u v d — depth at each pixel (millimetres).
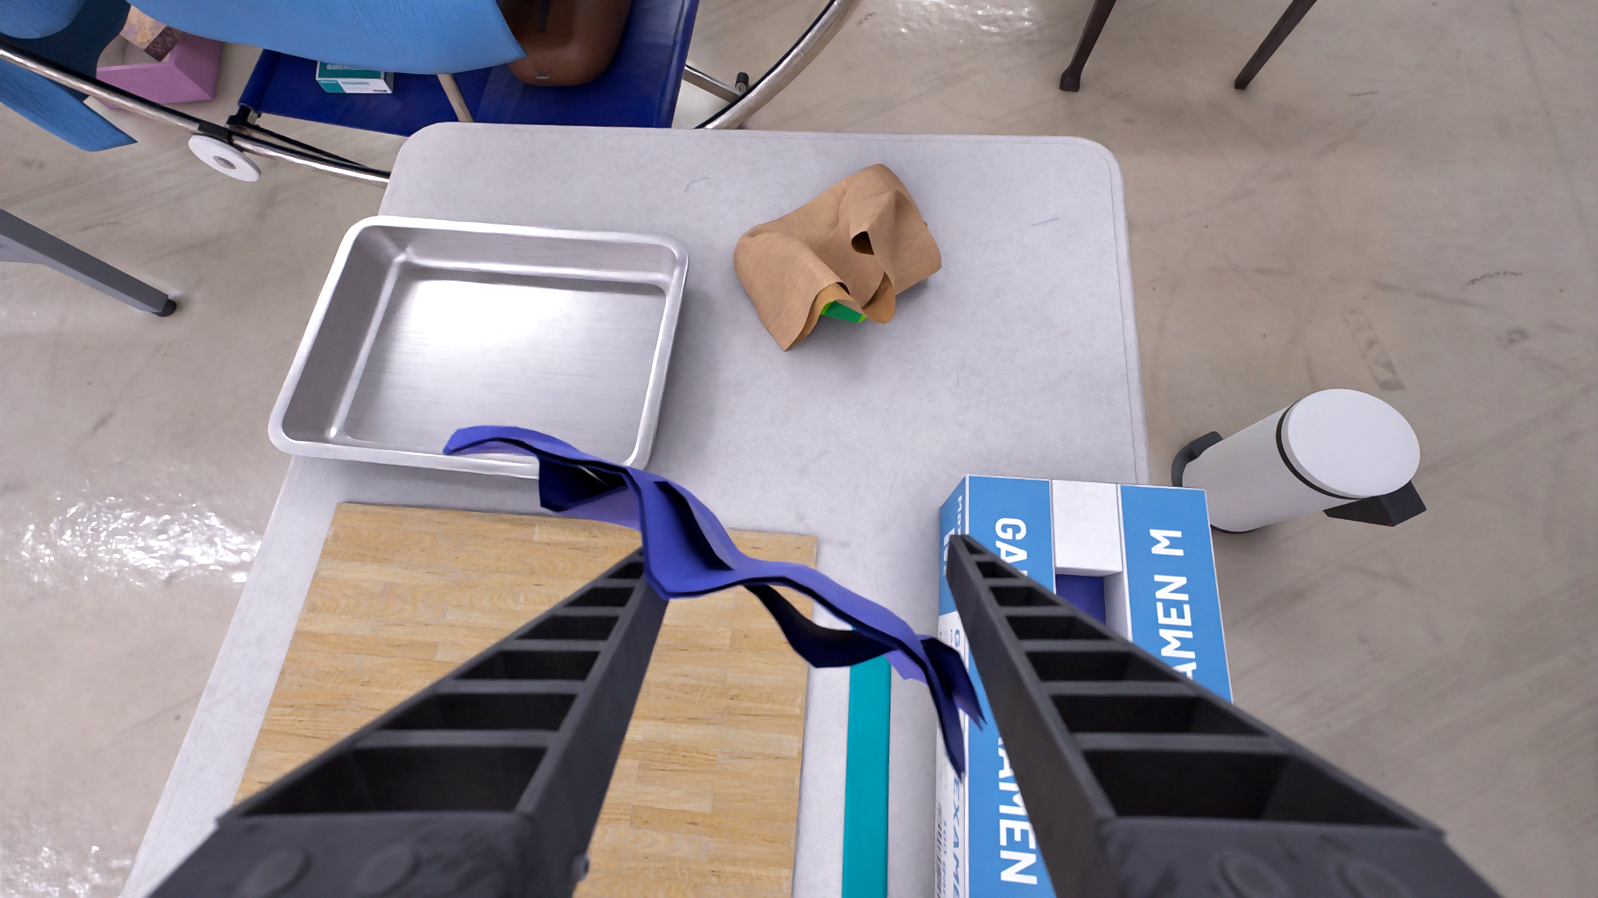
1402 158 1313
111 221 1444
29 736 1101
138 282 1296
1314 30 1429
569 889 70
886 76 1465
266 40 811
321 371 412
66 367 1329
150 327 1351
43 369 1330
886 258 371
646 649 103
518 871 58
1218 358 1199
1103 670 87
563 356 428
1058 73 1438
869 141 477
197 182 1469
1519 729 984
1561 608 1033
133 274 1396
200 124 934
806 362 421
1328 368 1180
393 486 409
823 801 338
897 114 1428
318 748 359
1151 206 1313
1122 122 1385
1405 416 1144
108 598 1170
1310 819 68
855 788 339
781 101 1459
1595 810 948
